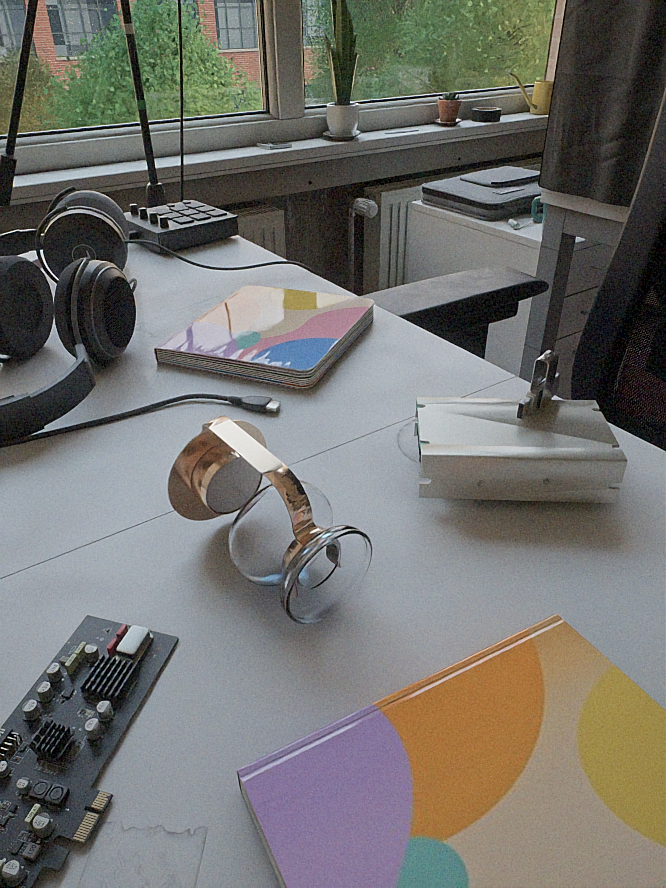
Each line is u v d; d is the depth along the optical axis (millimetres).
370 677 326
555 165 1185
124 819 270
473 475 419
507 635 347
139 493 452
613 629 349
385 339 657
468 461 413
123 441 507
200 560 396
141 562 395
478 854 240
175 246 894
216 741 298
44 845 258
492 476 418
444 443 423
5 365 618
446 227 1870
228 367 589
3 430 497
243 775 269
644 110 1031
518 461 410
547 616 357
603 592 371
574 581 378
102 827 267
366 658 335
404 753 274
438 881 233
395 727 285
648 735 278
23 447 501
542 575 383
